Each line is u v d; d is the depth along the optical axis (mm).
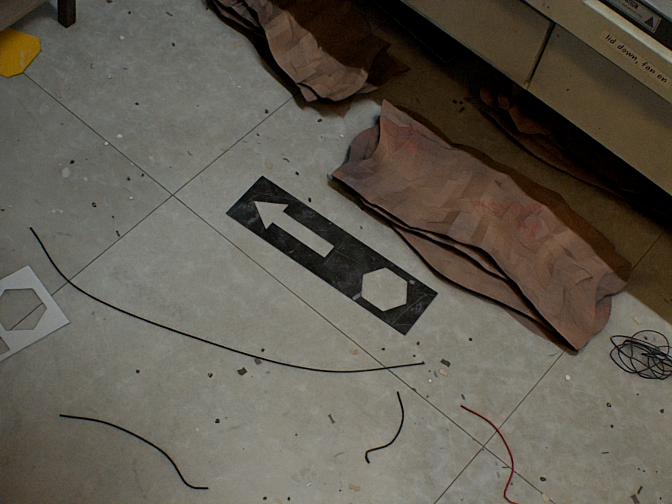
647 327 2568
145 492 2201
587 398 2453
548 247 2563
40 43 2716
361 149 2666
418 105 2792
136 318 2387
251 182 2604
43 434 2228
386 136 2661
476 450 2352
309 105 2741
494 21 2407
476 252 2542
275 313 2443
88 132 2606
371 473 2292
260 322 2427
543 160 2737
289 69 2724
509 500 2303
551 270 2552
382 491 2276
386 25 2911
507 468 2342
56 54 2706
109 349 2342
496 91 2734
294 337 2421
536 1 2214
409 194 2601
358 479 2282
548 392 2446
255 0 2783
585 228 2621
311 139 2691
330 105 2748
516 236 2565
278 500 2233
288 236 2542
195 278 2457
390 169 2624
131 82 2697
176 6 2838
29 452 2205
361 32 2828
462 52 2893
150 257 2466
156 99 2682
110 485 2197
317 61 2752
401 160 2640
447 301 2523
